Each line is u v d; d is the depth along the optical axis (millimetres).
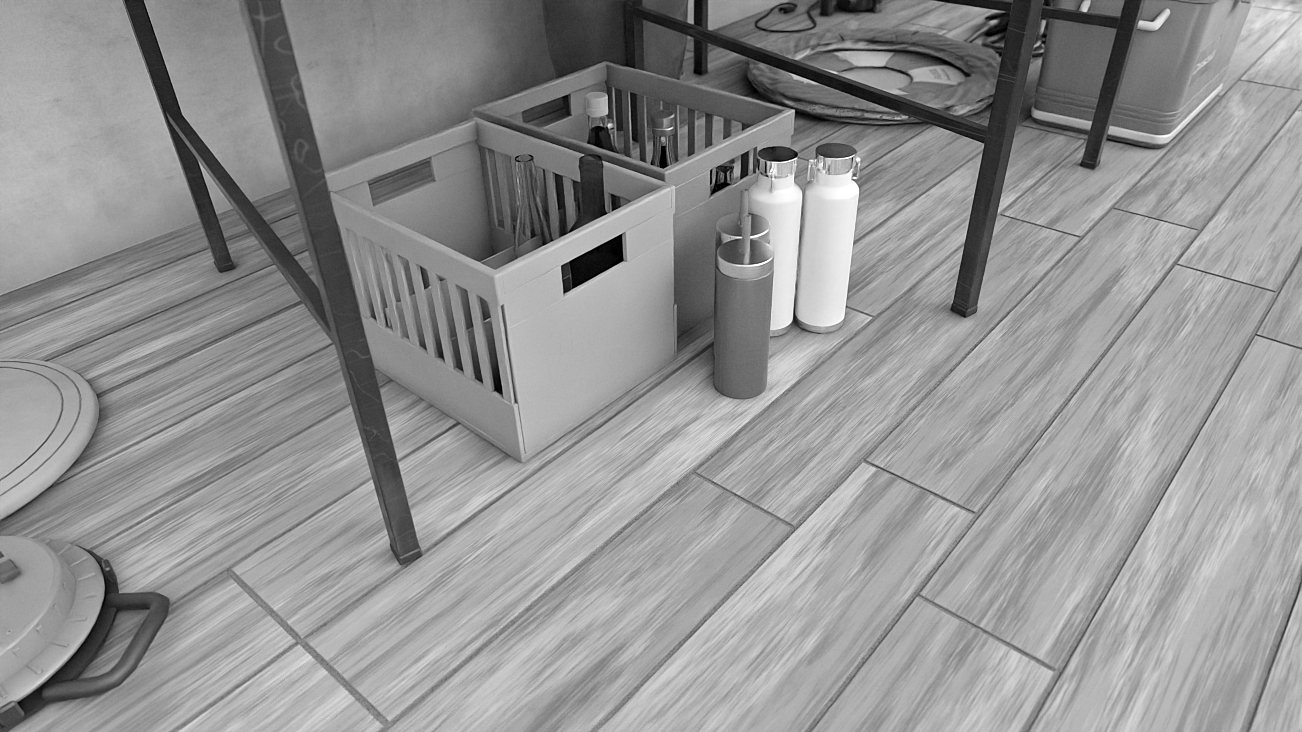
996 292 1428
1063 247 1541
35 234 1513
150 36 1325
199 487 1109
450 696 859
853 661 878
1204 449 1115
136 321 1427
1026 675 860
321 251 768
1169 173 1772
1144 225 1598
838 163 1196
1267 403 1184
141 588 979
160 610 916
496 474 1112
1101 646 885
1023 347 1302
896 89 2165
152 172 1619
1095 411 1180
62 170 1508
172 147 1629
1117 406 1187
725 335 1170
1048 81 1938
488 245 1476
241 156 1732
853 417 1184
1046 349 1297
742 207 1170
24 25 1395
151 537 1041
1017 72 1152
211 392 1267
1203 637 890
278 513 1067
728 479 1094
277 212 1738
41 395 1207
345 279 793
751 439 1153
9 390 1210
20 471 1092
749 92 2222
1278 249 1515
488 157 1390
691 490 1079
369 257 1159
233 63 1656
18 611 876
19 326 1424
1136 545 990
